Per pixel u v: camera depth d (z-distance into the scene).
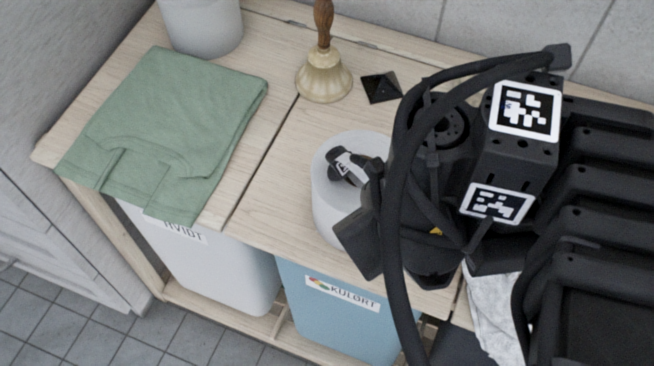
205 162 0.715
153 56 0.798
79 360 1.229
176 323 1.271
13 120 0.715
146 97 0.768
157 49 0.804
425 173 0.276
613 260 0.224
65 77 0.778
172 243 0.972
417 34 0.841
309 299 0.930
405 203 0.311
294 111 0.770
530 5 0.726
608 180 0.237
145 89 0.775
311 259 0.660
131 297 1.186
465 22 0.788
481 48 0.815
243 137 0.748
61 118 0.763
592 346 0.204
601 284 0.210
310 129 0.755
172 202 0.692
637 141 0.250
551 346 0.203
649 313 0.211
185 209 0.686
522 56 0.265
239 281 1.010
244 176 0.717
